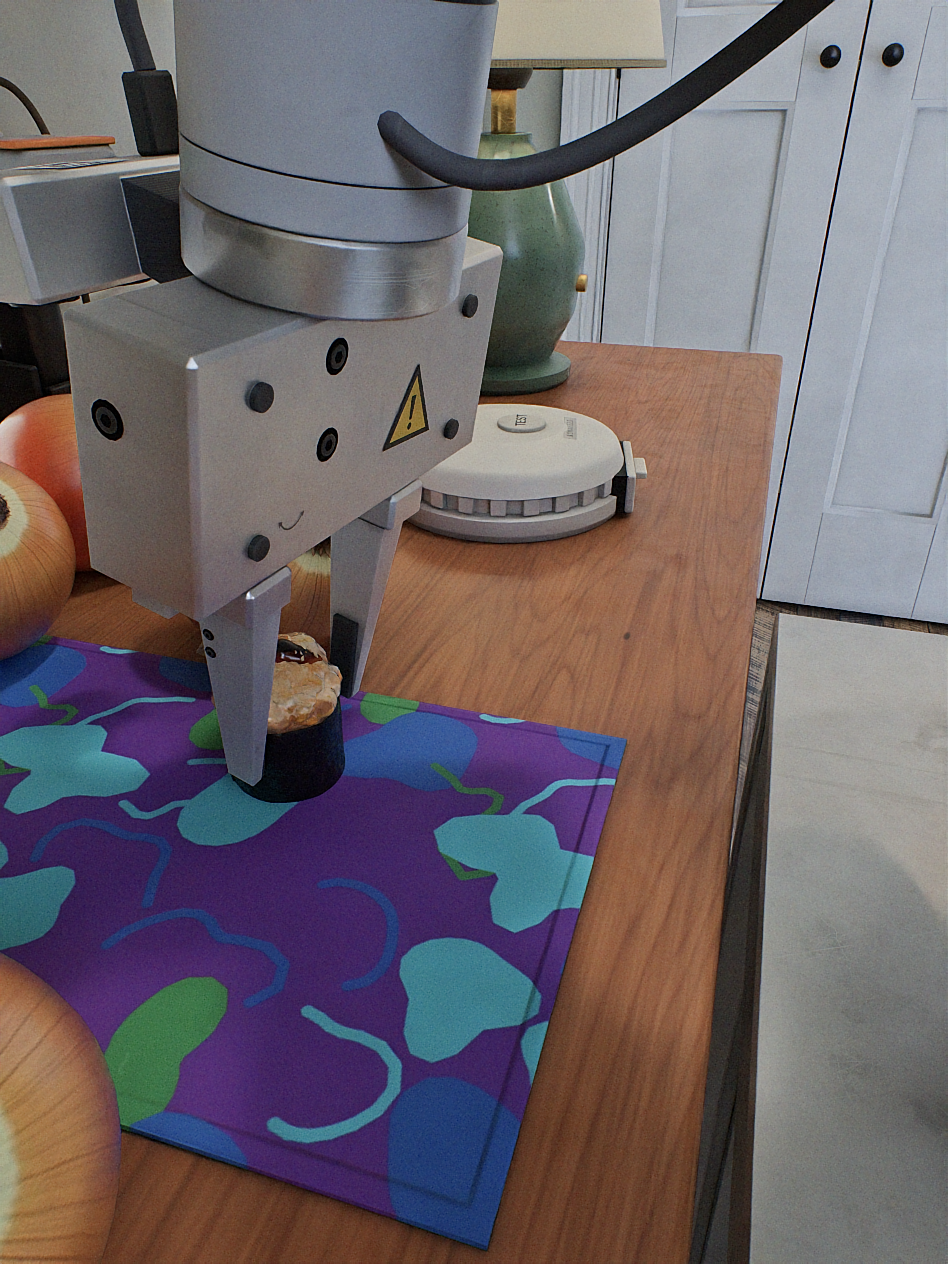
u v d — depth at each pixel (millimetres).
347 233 187
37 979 162
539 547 466
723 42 1552
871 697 368
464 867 273
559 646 384
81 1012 232
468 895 264
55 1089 142
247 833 286
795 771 329
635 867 276
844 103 1542
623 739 326
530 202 635
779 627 415
